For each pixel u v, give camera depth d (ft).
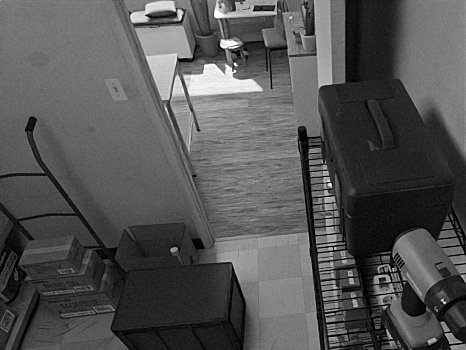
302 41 10.441
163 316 6.784
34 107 6.462
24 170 7.310
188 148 10.927
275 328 8.204
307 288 8.834
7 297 7.982
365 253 2.699
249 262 9.304
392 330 2.257
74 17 5.587
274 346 7.948
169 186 8.061
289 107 13.569
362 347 3.928
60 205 8.031
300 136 3.543
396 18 4.000
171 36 14.812
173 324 6.686
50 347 7.944
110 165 7.491
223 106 13.618
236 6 14.982
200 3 14.612
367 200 2.298
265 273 9.100
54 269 7.209
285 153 11.943
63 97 6.406
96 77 6.244
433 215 2.501
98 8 5.546
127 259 7.852
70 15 5.561
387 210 2.386
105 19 5.659
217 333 7.129
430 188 2.319
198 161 11.708
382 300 4.165
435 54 3.084
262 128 12.778
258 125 12.886
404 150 2.494
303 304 8.570
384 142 2.483
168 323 6.696
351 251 2.669
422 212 2.458
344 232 2.750
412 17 3.516
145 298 7.016
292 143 12.262
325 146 3.086
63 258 7.069
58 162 7.285
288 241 9.716
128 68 6.171
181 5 15.527
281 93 14.157
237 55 15.893
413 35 3.546
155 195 8.184
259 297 8.686
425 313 2.138
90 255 7.664
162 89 9.705
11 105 6.385
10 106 6.394
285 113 13.333
